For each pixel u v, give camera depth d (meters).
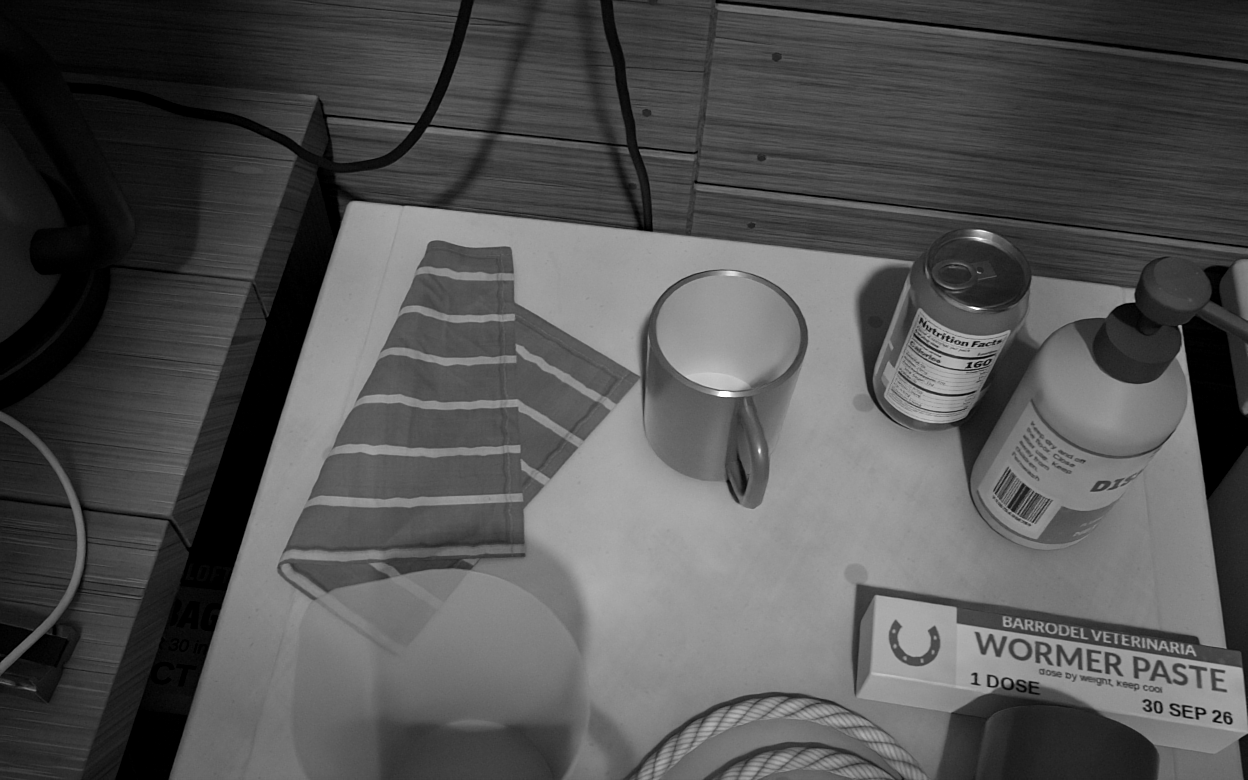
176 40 0.723
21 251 0.591
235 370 0.659
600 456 0.670
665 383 0.599
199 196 0.699
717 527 0.649
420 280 0.713
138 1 0.699
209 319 0.654
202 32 0.715
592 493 0.659
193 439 0.617
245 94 0.741
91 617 0.568
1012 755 0.521
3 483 0.602
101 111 0.733
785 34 0.663
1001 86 0.674
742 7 0.653
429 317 0.702
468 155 0.778
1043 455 0.577
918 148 0.723
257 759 0.583
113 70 0.751
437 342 0.700
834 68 0.679
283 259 0.715
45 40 0.735
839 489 0.662
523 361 0.699
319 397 0.687
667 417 0.623
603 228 0.753
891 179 0.748
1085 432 0.548
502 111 0.741
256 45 0.718
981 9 0.631
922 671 0.572
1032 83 0.669
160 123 0.728
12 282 0.592
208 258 0.676
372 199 0.827
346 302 0.721
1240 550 0.694
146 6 0.702
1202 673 0.574
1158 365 0.524
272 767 0.581
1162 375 0.543
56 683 0.549
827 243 0.807
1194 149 0.693
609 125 0.739
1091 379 0.544
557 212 0.815
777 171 0.755
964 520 0.654
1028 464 0.590
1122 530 0.652
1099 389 0.542
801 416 0.685
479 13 0.677
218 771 0.580
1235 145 0.686
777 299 0.617
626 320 0.717
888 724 0.596
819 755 0.576
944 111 0.695
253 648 0.611
